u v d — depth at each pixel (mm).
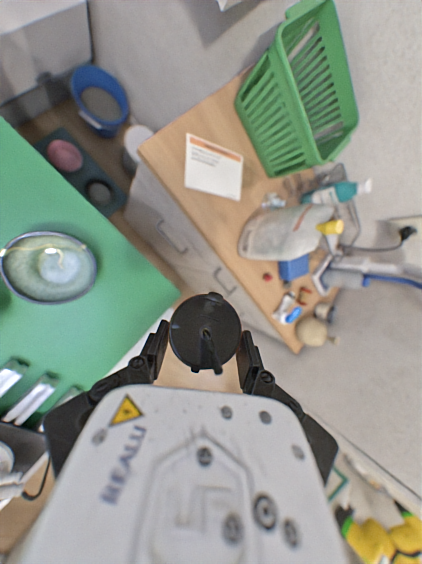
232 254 475
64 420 90
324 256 676
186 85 655
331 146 411
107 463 64
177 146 369
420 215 488
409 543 1056
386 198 510
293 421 87
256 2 401
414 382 476
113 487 59
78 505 55
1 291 312
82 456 65
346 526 1301
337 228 291
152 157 349
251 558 51
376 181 497
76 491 57
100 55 819
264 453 73
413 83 346
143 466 64
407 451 409
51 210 329
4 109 730
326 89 430
